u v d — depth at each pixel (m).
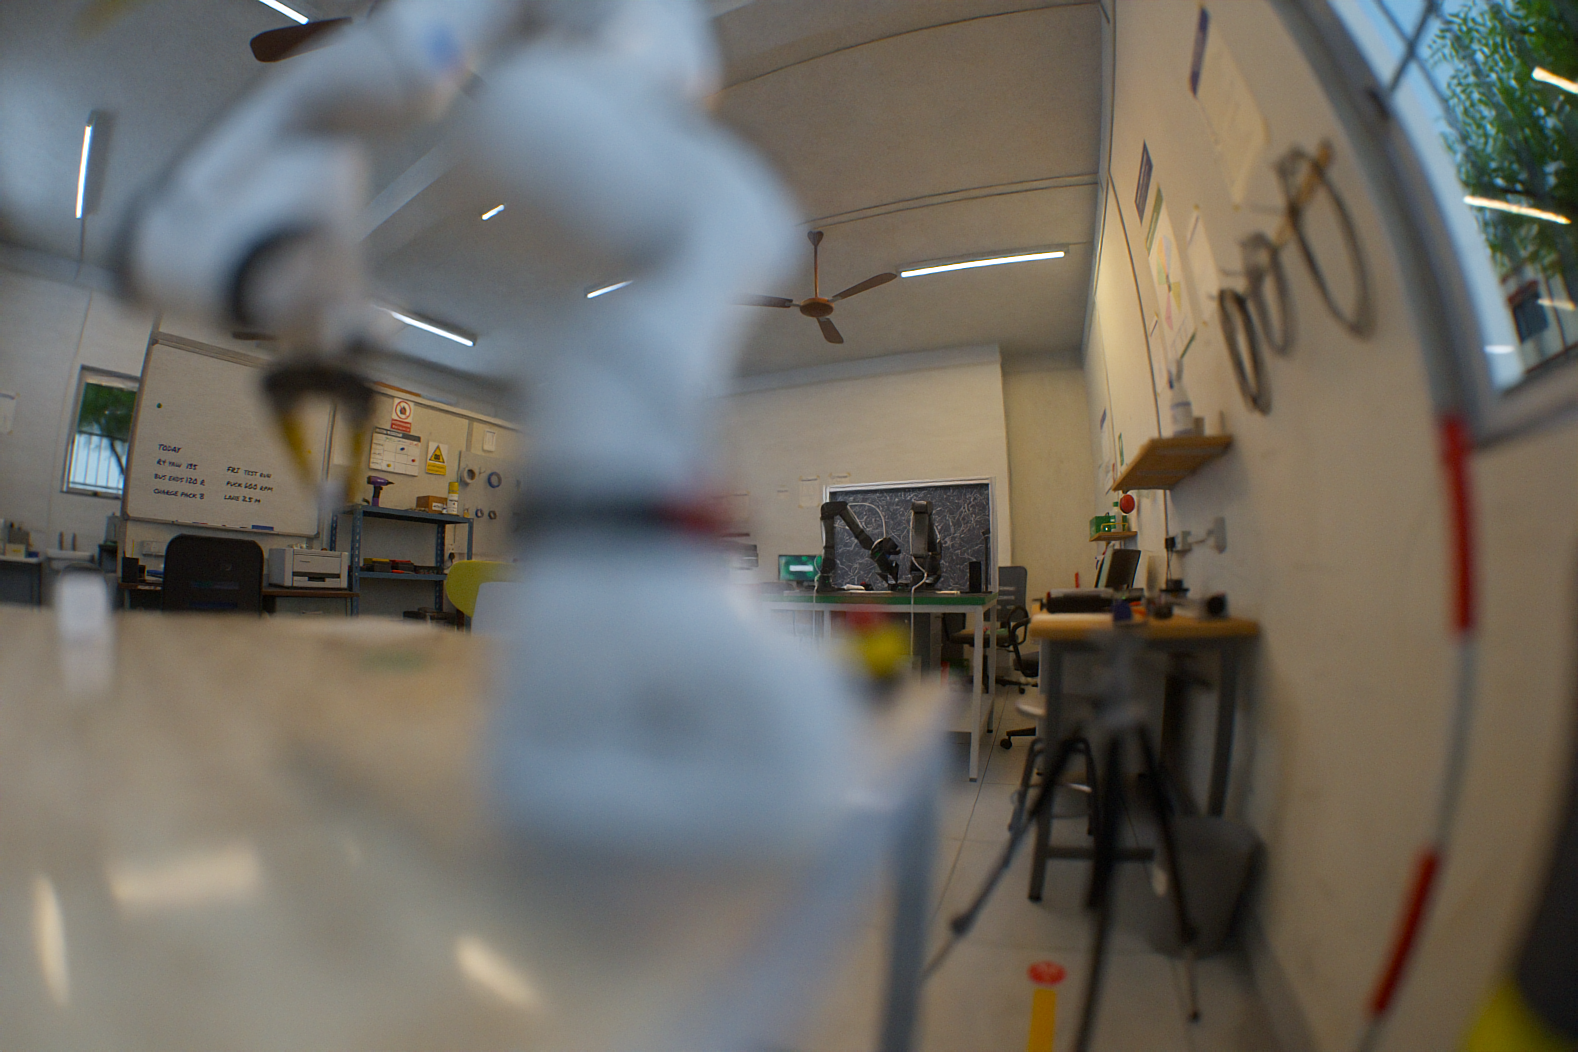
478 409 6.172
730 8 1.499
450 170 0.238
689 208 0.298
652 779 0.221
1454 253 0.348
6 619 0.279
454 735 0.288
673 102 0.348
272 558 2.242
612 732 0.225
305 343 0.362
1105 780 0.688
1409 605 0.488
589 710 0.225
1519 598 0.260
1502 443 0.287
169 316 0.241
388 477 3.054
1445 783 0.251
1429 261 0.402
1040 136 2.344
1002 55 1.868
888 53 1.949
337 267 0.351
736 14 1.519
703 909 0.142
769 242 0.343
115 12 0.670
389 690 0.413
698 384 0.289
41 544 1.940
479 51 0.370
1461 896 0.246
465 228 3.135
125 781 0.133
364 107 0.316
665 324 0.272
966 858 1.561
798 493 5.824
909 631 3.460
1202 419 1.397
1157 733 1.692
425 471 3.305
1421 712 0.428
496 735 0.226
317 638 0.639
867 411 5.575
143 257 0.209
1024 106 2.156
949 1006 0.886
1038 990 0.888
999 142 2.443
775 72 2.082
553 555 0.247
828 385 5.785
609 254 0.309
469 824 0.180
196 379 1.915
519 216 0.264
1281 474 0.959
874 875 0.274
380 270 3.456
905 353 5.445
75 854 0.074
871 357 5.587
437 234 3.147
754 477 6.064
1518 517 0.266
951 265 3.644
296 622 0.777
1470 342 0.356
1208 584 1.528
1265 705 1.009
